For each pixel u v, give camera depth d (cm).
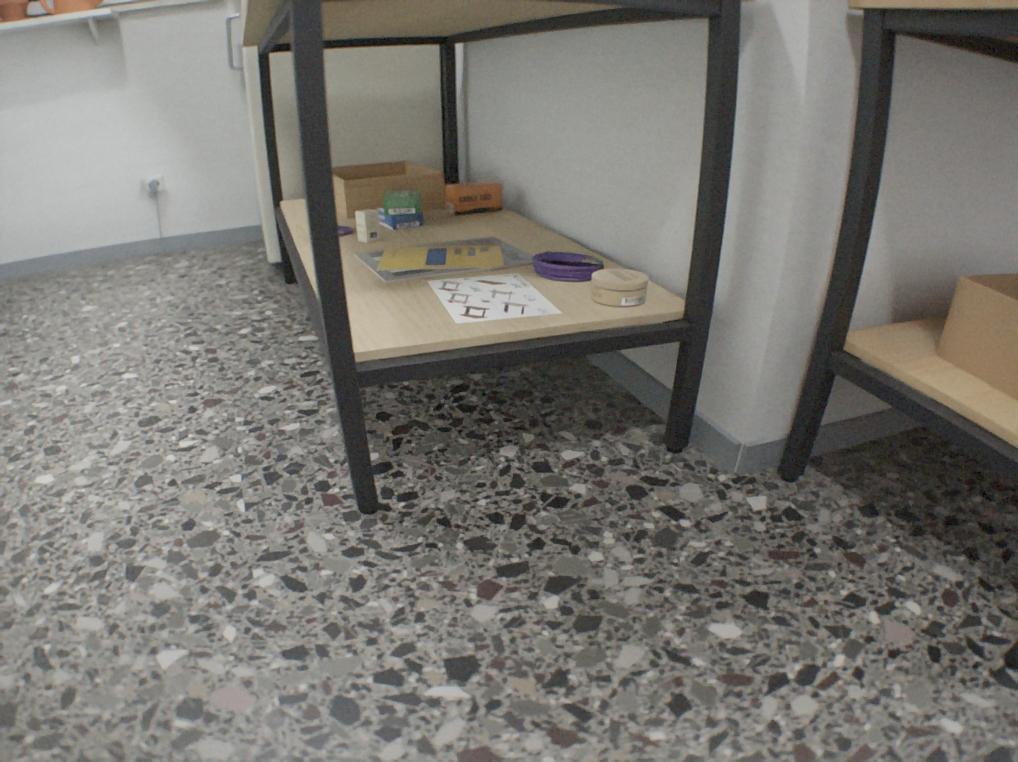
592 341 94.5
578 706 66.3
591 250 137.9
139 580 83.0
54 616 74.7
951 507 95.4
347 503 100.9
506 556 90.0
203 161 228.0
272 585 83.8
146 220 232.4
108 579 82.6
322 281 77.0
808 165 79.4
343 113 183.7
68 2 166.7
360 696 67.4
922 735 57.4
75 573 83.0
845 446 112.9
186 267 219.6
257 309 179.0
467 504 100.8
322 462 111.2
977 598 76.2
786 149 79.7
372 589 83.8
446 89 180.6
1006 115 85.9
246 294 190.9
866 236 80.6
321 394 133.5
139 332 165.6
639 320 98.5
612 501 101.1
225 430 120.5
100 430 119.7
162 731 60.2
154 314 177.7
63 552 86.9
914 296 99.8
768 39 75.3
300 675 69.8
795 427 99.5
